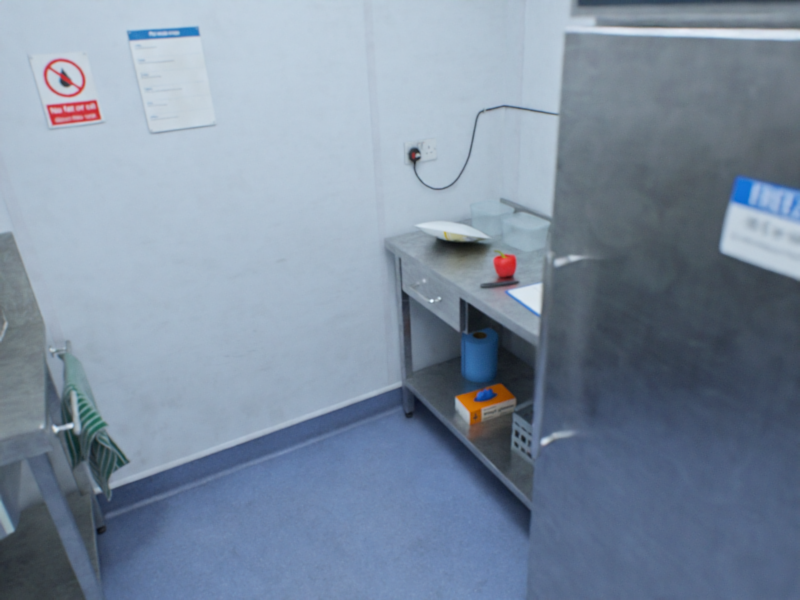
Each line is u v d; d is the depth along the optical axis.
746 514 0.924
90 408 1.677
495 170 2.635
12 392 1.578
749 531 0.927
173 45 1.851
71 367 1.783
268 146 2.114
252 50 1.971
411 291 2.398
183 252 2.108
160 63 1.852
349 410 2.736
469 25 2.315
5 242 1.817
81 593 1.803
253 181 2.134
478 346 2.577
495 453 2.243
